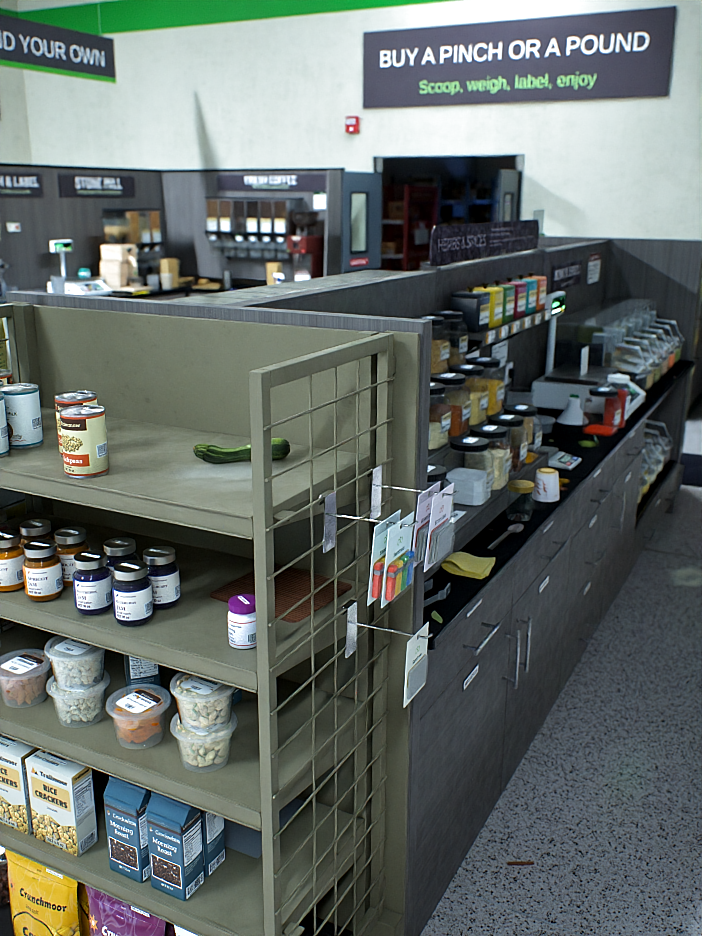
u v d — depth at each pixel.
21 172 7.630
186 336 1.859
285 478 1.546
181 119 8.975
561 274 4.252
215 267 9.160
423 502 1.575
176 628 1.577
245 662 1.464
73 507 2.142
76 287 7.746
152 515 1.450
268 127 8.553
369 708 1.855
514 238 3.706
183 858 1.662
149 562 1.620
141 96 9.124
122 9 8.966
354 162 8.240
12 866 1.893
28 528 1.750
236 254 9.005
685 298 4.932
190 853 1.674
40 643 2.070
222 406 1.862
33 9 9.472
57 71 7.412
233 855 1.810
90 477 1.540
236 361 1.817
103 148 9.507
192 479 1.538
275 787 1.473
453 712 2.115
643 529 4.351
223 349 1.825
